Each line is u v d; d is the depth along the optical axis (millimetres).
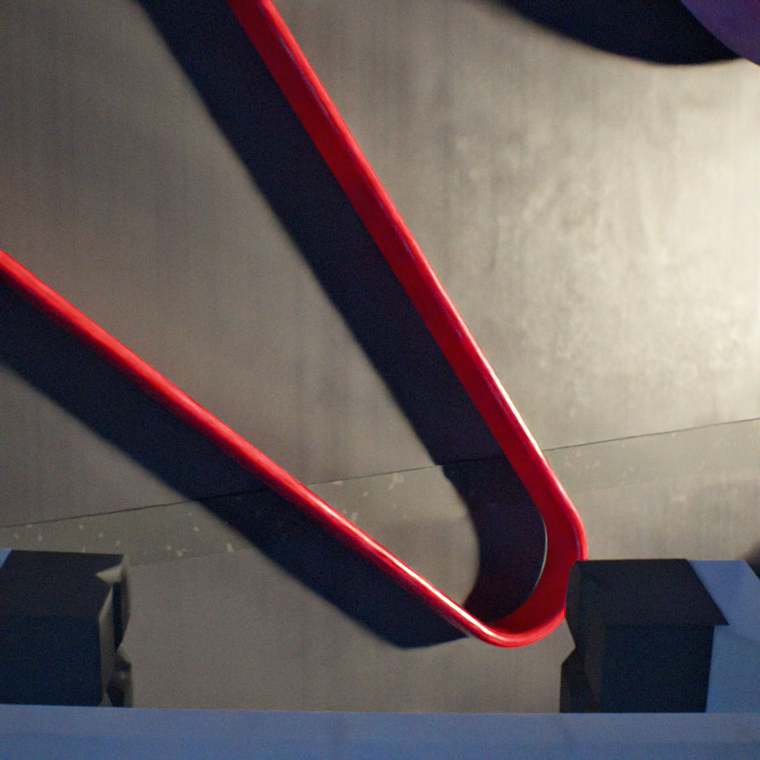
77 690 108
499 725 73
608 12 234
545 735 71
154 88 194
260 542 212
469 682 236
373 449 220
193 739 69
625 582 117
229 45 199
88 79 189
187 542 205
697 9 230
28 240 188
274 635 216
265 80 203
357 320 216
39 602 109
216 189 201
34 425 192
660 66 241
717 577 118
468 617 223
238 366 207
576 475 242
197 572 207
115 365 190
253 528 211
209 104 199
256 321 207
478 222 225
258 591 213
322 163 209
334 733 71
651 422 250
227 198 202
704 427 257
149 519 202
